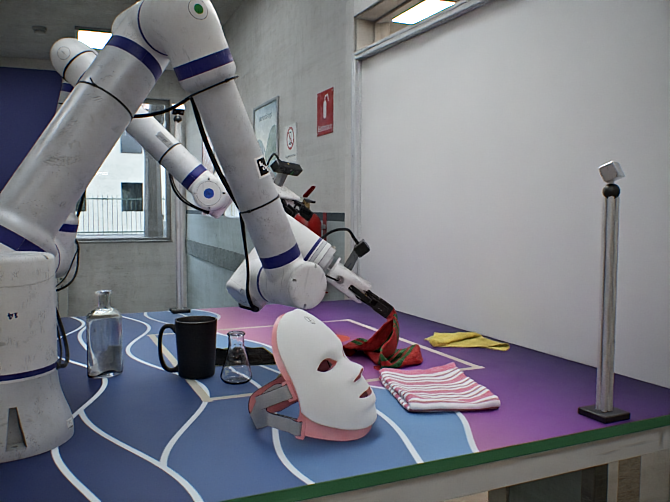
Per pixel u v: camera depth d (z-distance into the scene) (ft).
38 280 3.038
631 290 4.386
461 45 6.070
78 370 4.550
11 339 2.945
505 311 5.588
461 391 3.923
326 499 2.759
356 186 8.008
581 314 4.800
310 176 10.733
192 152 20.915
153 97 21.615
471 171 5.979
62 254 6.487
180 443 3.146
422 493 2.969
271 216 4.195
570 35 4.829
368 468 2.852
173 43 3.772
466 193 6.057
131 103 3.989
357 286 4.810
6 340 2.933
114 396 3.926
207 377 4.342
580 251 4.794
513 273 5.482
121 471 2.806
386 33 9.078
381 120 7.514
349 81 9.072
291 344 3.177
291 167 6.346
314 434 3.110
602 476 5.007
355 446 3.117
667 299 4.133
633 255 4.364
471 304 6.028
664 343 4.160
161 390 4.061
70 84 6.397
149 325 6.313
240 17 14.813
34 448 2.974
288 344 3.175
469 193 6.015
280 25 12.061
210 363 4.346
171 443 3.145
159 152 6.089
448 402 3.644
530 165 5.260
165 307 22.202
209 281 18.774
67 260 6.632
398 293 7.253
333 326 6.300
